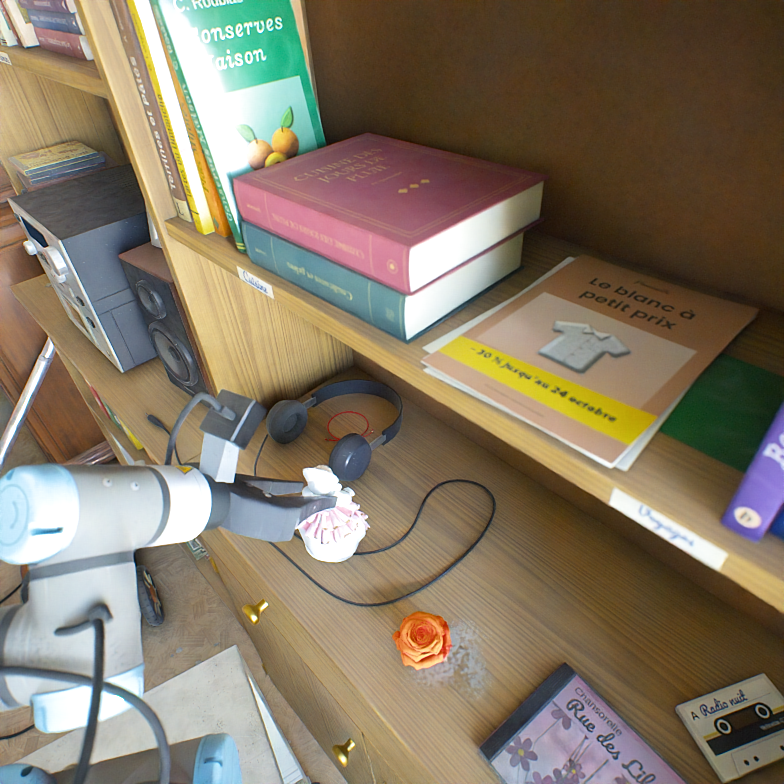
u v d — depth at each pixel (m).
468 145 0.560
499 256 0.459
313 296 0.477
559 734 0.510
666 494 0.296
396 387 0.901
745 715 0.512
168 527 0.418
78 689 0.329
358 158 0.506
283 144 0.537
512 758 0.498
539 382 0.366
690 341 0.390
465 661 0.574
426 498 0.735
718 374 0.365
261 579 0.662
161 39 0.478
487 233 0.423
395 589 0.640
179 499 0.424
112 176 1.035
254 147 0.519
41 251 0.981
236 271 0.544
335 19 0.609
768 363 0.373
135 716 0.668
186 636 1.437
